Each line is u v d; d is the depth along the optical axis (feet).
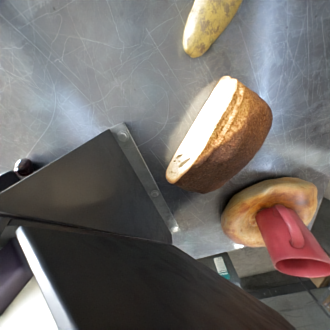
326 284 5.312
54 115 0.621
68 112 0.618
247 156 0.507
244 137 0.445
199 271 0.588
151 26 0.488
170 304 0.213
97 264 0.209
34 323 0.168
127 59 0.532
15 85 0.554
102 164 0.493
